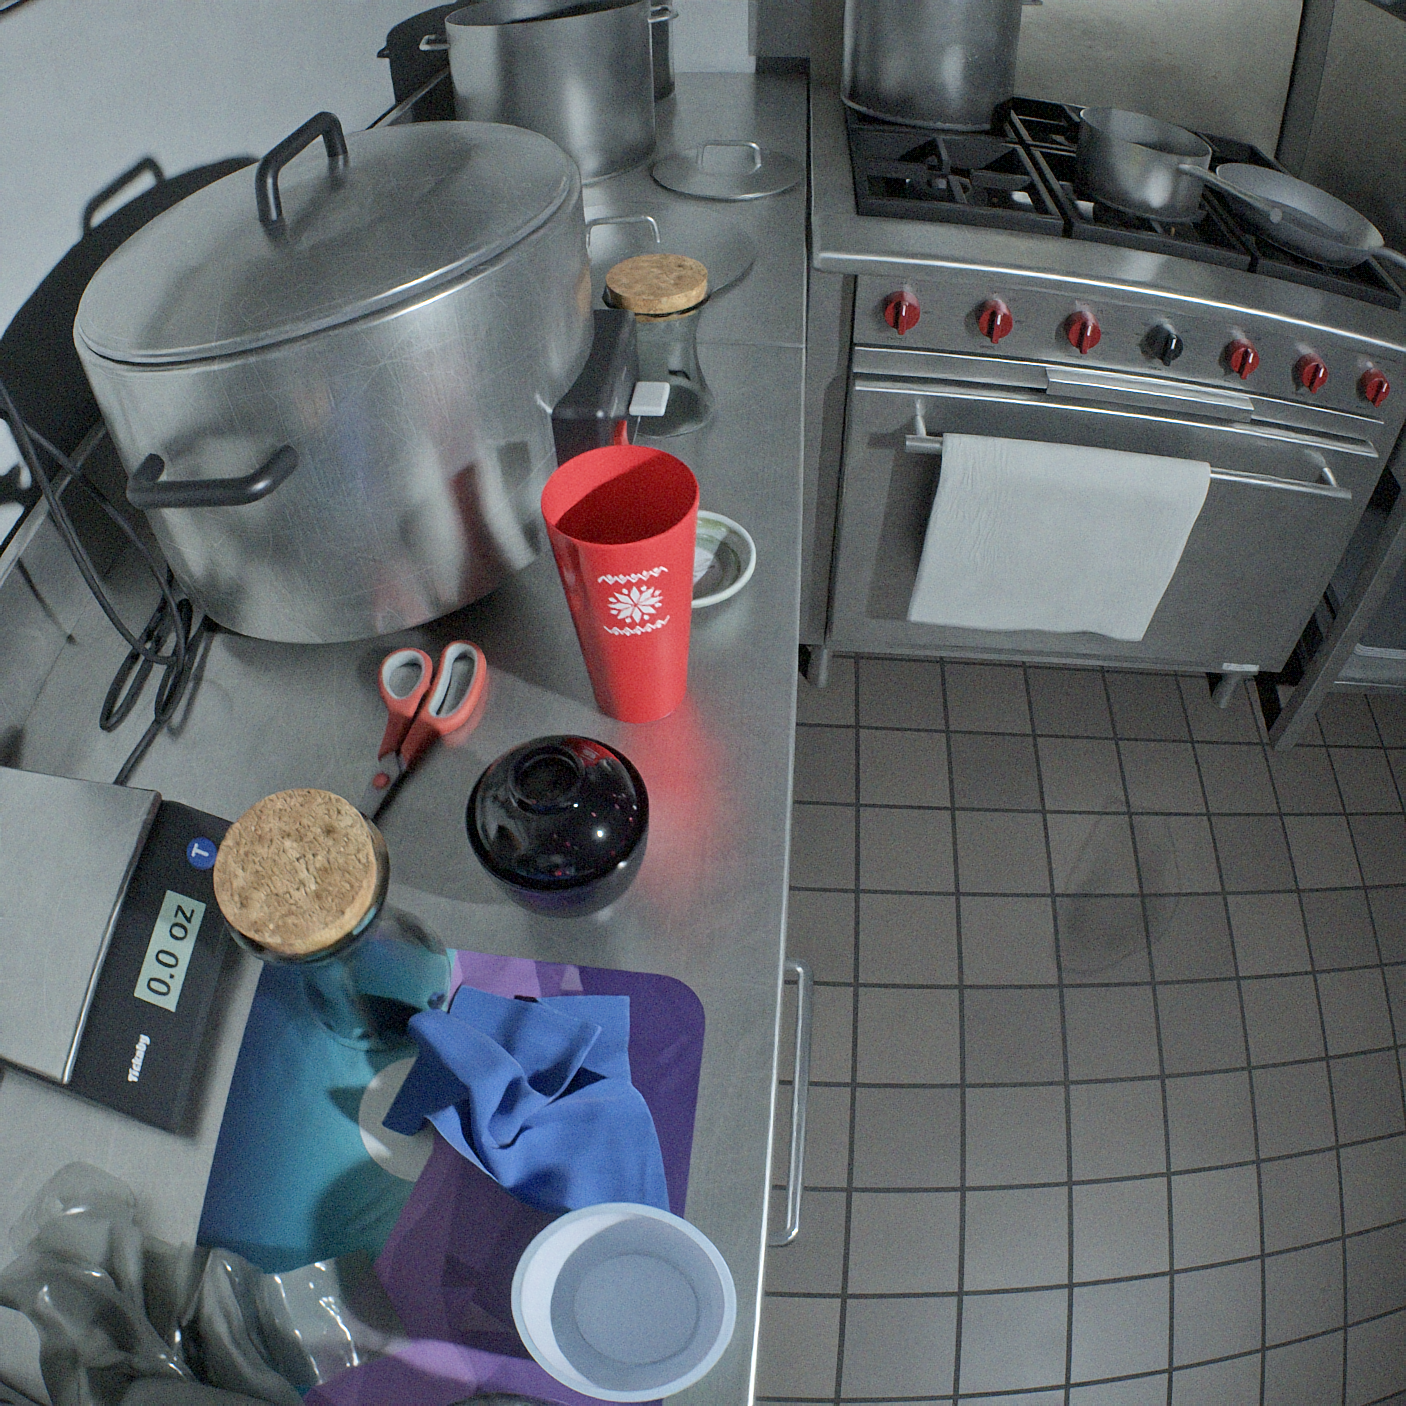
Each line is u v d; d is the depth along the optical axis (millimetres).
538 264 537
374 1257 404
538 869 465
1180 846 1555
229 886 392
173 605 631
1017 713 1744
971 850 1567
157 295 478
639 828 496
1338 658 1465
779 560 714
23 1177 401
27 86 510
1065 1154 1231
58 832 501
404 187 527
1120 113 1148
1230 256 1069
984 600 1366
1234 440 1188
